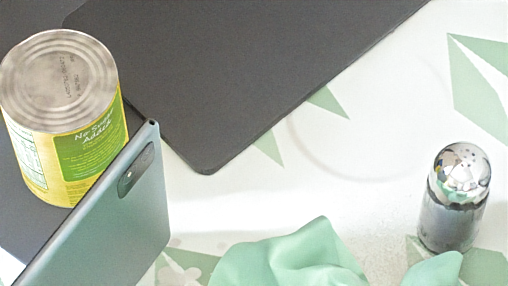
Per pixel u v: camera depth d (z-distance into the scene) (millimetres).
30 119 856
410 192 946
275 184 950
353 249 925
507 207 940
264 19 1005
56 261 761
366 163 958
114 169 775
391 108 980
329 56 989
